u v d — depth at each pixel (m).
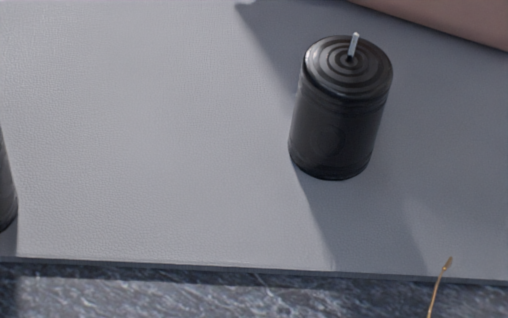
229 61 0.387
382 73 0.316
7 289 0.308
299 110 0.329
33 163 0.340
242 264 0.317
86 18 0.398
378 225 0.333
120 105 0.364
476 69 0.395
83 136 0.351
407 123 0.370
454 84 0.388
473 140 0.366
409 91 0.383
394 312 0.313
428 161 0.357
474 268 0.324
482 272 0.323
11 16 0.395
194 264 0.315
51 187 0.333
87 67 0.377
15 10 0.398
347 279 0.321
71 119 0.357
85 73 0.375
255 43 0.396
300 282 0.319
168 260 0.316
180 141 0.354
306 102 0.321
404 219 0.336
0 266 0.314
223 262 0.317
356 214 0.336
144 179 0.339
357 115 0.316
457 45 0.405
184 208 0.331
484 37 0.392
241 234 0.326
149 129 0.357
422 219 0.337
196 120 0.362
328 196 0.341
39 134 0.350
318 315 0.310
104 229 0.322
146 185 0.337
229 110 0.367
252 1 0.415
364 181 0.347
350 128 0.321
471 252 0.328
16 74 0.371
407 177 0.350
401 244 0.328
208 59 0.386
